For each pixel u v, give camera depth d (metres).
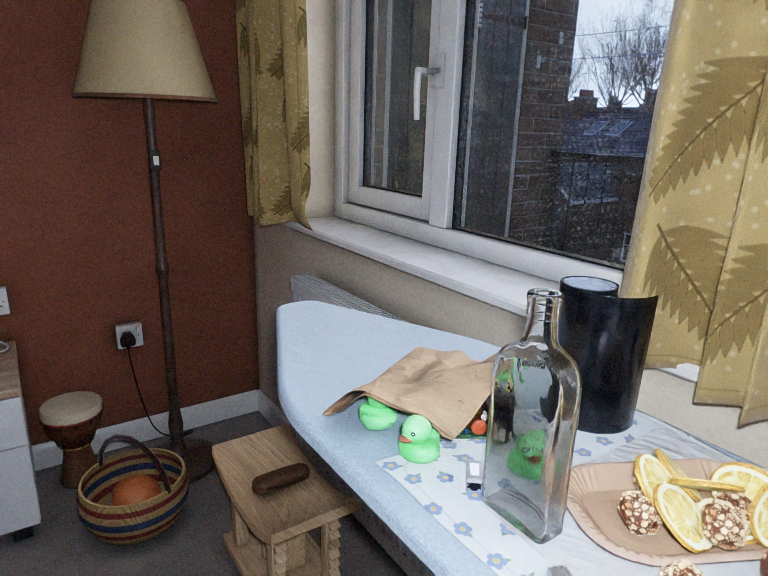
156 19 1.509
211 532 1.693
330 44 1.779
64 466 1.870
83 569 1.541
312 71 1.768
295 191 1.655
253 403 2.392
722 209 0.724
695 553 0.455
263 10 1.609
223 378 2.299
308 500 1.427
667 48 0.694
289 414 0.682
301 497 1.444
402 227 1.612
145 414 2.150
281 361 0.809
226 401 2.319
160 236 1.780
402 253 1.414
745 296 0.657
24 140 1.717
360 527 1.731
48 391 1.934
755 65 0.669
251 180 1.944
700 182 0.722
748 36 0.666
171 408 1.949
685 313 0.775
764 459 0.755
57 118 1.751
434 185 1.468
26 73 1.679
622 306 0.584
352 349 0.856
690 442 0.620
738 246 0.640
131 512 1.550
